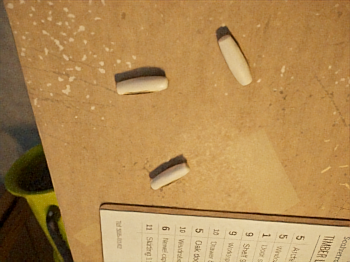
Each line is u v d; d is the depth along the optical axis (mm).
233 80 306
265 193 369
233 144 339
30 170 1256
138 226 397
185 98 317
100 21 285
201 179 364
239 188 367
